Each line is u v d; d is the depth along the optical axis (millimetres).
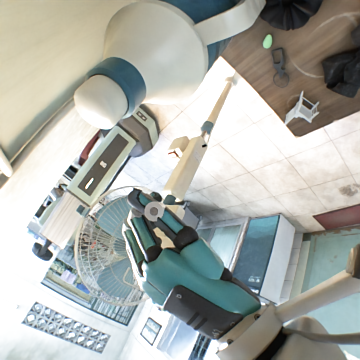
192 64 186
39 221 1304
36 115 246
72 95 325
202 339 5258
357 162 1275
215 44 210
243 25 162
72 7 153
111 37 174
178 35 166
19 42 131
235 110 1457
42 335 2879
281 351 77
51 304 3096
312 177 1603
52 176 719
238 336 87
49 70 199
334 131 1201
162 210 118
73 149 781
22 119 216
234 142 1704
